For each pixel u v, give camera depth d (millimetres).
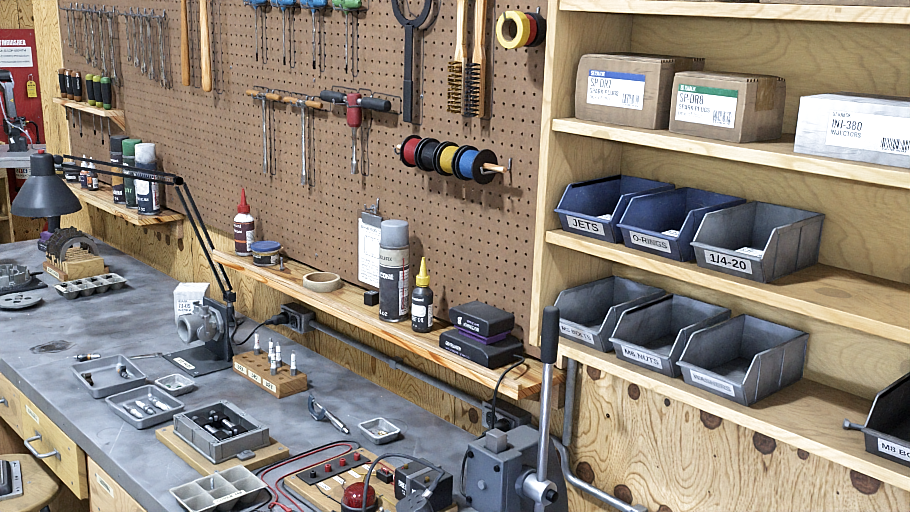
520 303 1759
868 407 1263
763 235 1354
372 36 1963
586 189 1465
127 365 2218
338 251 2191
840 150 1099
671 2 1207
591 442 1715
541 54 1616
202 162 2629
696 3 1180
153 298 2750
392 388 2162
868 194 1243
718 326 1353
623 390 1637
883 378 1270
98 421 1965
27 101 5612
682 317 1484
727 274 1239
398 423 1998
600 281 1549
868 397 1290
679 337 1322
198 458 1785
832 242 1292
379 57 1954
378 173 2024
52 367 2234
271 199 2380
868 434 1116
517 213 1727
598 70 1351
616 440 1669
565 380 1716
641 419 1617
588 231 1403
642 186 1501
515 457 1392
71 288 2744
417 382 2085
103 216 3315
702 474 1539
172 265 2952
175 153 2747
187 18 2553
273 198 2372
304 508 1658
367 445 1896
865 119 1072
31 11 5527
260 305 2567
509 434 1461
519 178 1706
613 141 1513
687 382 1319
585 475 1741
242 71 2382
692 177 1443
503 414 1821
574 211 1455
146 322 2552
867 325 1084
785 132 1316
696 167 1435
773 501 1447
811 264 1292
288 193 2314
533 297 1479
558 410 1766
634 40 1481
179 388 2088
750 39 1333
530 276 1727
